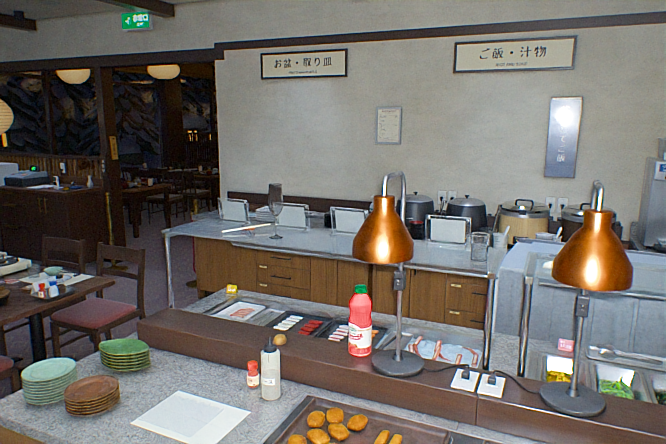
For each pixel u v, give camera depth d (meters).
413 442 1.429
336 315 2.394
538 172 4.040
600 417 1.400
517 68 3.946
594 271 1.140
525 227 3.705
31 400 1.609
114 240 6.152
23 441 1.562
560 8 3.766
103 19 5.581
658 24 3.540
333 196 4.827
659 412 1.425
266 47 4.824
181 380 1.786
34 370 1.673
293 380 1.774
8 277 3.347
